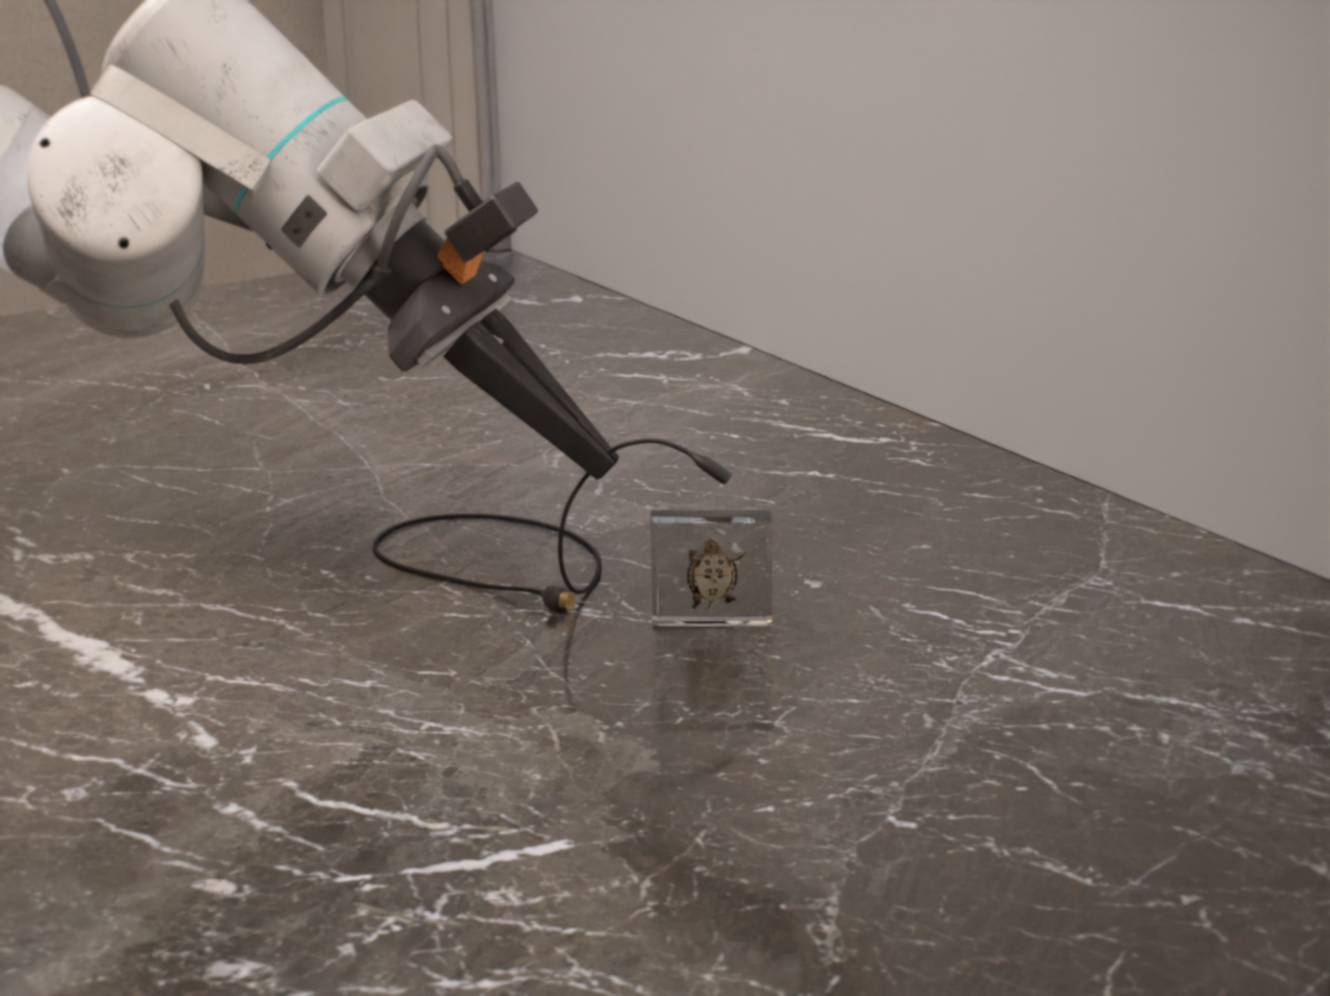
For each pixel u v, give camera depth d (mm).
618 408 1765
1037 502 1528
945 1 1605
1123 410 1518
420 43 2629
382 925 1000
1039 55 1525
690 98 1946
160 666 1288
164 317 1401
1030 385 1602
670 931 989
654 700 1227
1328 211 1322
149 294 1333
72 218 1236
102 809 1116
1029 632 1308
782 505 1534
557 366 1888
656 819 1092
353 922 1003
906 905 1007
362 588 1400
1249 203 1377
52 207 1236
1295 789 1109
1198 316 1436
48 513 1551
